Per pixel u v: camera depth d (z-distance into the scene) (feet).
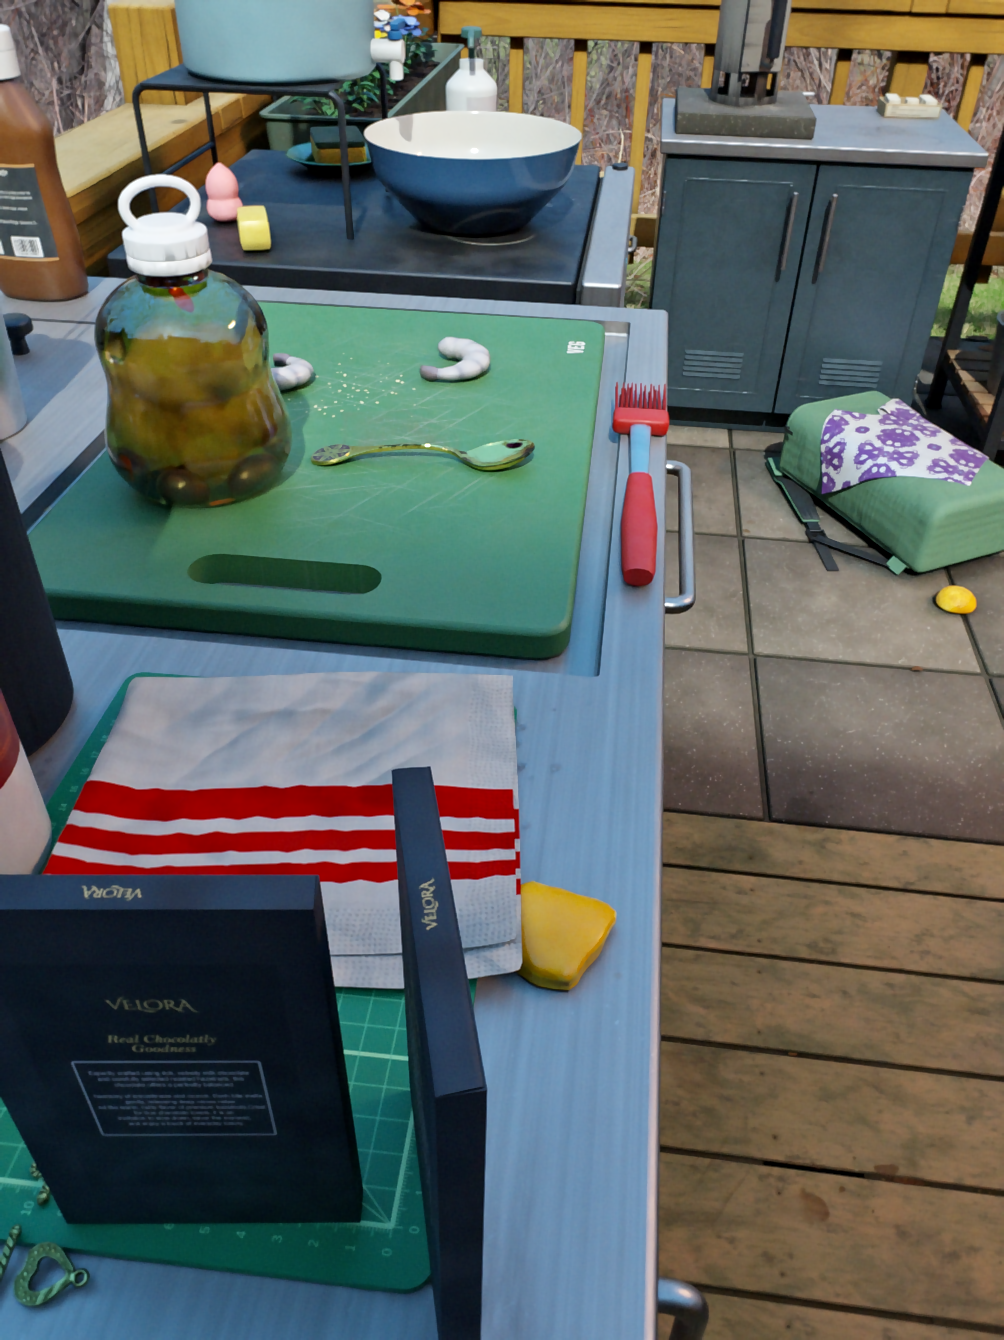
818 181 7.556
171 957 0.700
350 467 2.058
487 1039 1.102
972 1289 3.662
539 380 2.405
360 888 1.223
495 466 2.028
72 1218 0.927
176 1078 0.791
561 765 1.431
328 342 2.568
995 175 8.248
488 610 1.682
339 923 1.183
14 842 1.182
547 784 1.401
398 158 3.622
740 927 4.870
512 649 1.665
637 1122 1.033
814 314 8.129
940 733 5.965
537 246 3.809
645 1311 0.900
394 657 1.679
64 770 1.408
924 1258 3.740
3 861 1.173
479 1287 0.734
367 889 1.222
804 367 8.390
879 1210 3.870
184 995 0.726
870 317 8.089
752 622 6.792
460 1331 0.776
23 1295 0.892
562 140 4.022
